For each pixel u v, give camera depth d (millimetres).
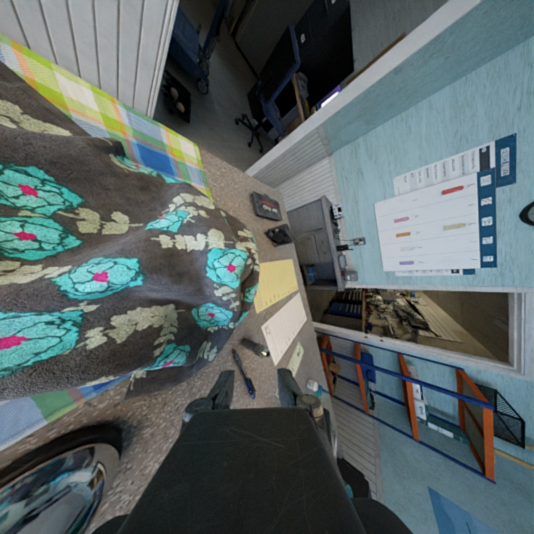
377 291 5187
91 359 81
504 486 1084
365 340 1734
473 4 601
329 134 1173
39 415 91
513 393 1119
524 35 729
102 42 546
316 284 1648
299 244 1531
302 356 402
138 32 537
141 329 104
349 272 1443
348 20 1274
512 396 1126
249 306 202
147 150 159
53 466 82
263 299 292
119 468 115
